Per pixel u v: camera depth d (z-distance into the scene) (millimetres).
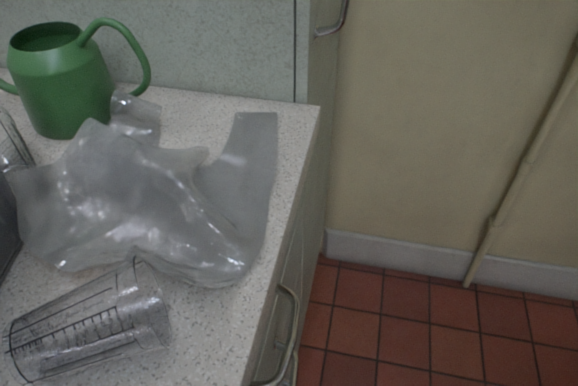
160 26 595
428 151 1151
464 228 1323
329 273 1495
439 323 1365
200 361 367
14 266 434
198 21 578
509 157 1112
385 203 1317
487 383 1236
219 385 353
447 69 983
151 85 668
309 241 997
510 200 1155
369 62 1009
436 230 1354
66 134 567
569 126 1018
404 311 1394
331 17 775
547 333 1343
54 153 555
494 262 1381
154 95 648
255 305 404
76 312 326
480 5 875
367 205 1339
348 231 1443
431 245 1404
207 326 389
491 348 1308
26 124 598
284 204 494
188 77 644
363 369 1264
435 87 1019
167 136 580
